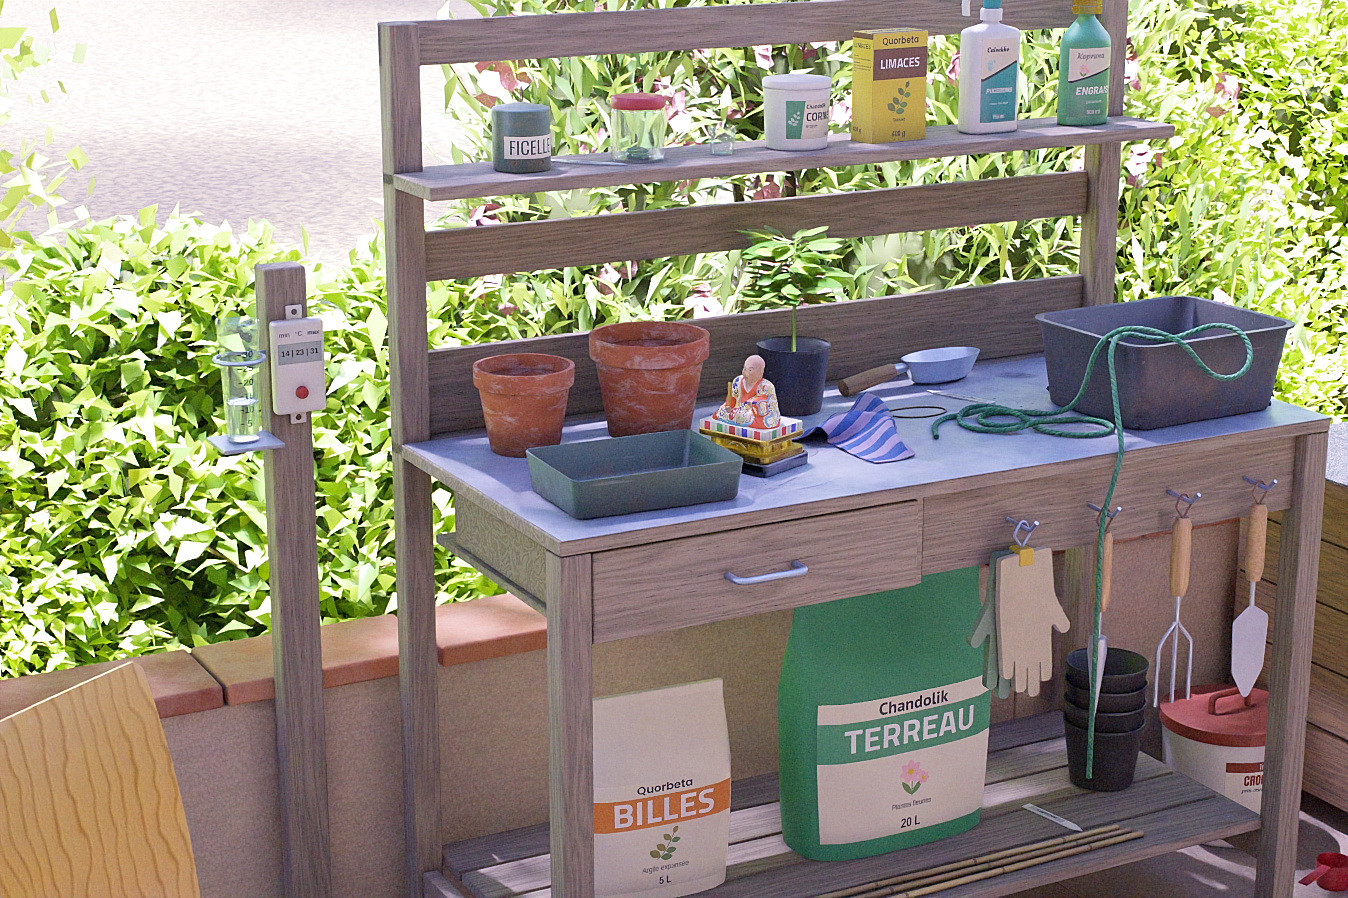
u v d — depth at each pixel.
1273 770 3.617
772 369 3.457
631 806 3.324
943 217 3.711
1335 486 3.909
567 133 4.083
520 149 3.218
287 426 3.273
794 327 3.478
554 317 4.182
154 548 3.940
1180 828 3.616
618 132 4.104
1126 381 3.370
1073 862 3.502
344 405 3.991
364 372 4.033
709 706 3.390
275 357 3.220
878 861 3.506
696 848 3.386
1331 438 4.161
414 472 3.350
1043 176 3.784
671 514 3.006
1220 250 4.752
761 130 4.276
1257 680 4.202
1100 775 3.737
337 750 3.498
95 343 3.837
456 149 4.073
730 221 3.530
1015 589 3.233
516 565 3.156
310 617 3.359
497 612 3.670
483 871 3.475
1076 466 3.263
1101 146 3.791
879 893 3.387
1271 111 4.843
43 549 3.738
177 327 3.769
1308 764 4.113
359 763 3.520
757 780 3.792
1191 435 3.369
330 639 3.554
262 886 3.493
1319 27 4.885
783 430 3.185
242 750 3.424
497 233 3.353
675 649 3.740
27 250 3.864
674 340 3.416
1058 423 3.434
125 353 3.863
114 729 2.426
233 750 3.418
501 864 3.509
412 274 3.276
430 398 3.365
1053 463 3.243
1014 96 3.598
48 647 3.750
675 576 3.001
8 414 3.726
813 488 3.117
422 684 3.437
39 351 3.762
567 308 4.141
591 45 3.353
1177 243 4.736
